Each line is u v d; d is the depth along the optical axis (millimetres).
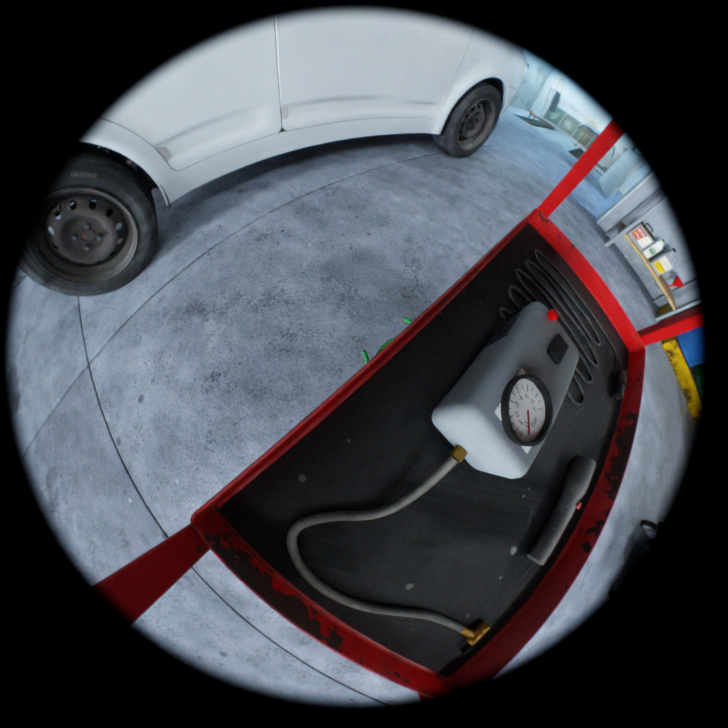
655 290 1227
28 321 586
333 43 359
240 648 365
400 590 161
